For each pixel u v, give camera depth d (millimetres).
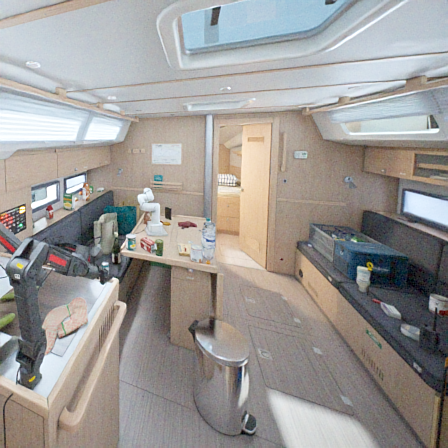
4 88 1203
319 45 811
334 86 1405
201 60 990
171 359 1712
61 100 1399
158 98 1784
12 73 1094
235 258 3159
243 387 1260
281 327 1995
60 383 681
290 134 2665
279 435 1269
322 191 2593
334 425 1312
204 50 970
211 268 1630
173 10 560
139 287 2553
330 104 2176
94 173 3657
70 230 2298
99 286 1158
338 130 2248
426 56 903
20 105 1348
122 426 1314
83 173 3518
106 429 1060
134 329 1986
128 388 1514
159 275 2776
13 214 1657
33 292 675
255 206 3054
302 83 1351
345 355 1734
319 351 1767
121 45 789
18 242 984
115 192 3544
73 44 776
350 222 2521
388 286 1837
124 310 1090
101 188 3493
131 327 2007
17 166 1665
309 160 2616
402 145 1805
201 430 1293
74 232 2368
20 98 1325
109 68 1036
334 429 1294
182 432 1285
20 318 682
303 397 1454
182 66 998
